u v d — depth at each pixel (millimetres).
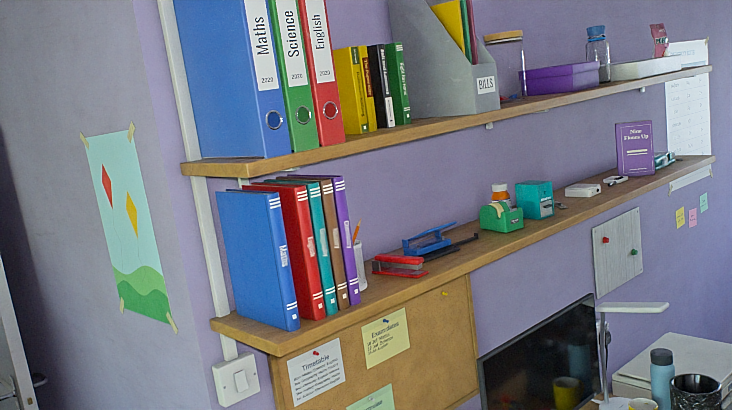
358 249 1361
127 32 1238
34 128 1830
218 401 1352
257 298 1252
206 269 1319
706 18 2827
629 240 2459
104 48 1337
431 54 1526
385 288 1363
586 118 2231
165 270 1359
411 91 1600
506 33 1668
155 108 1232
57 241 1913
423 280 1381
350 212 1560
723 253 3082
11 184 2170
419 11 1524
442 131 1390
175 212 1269
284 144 1134
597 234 2303
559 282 2171
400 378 1680
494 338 1954
